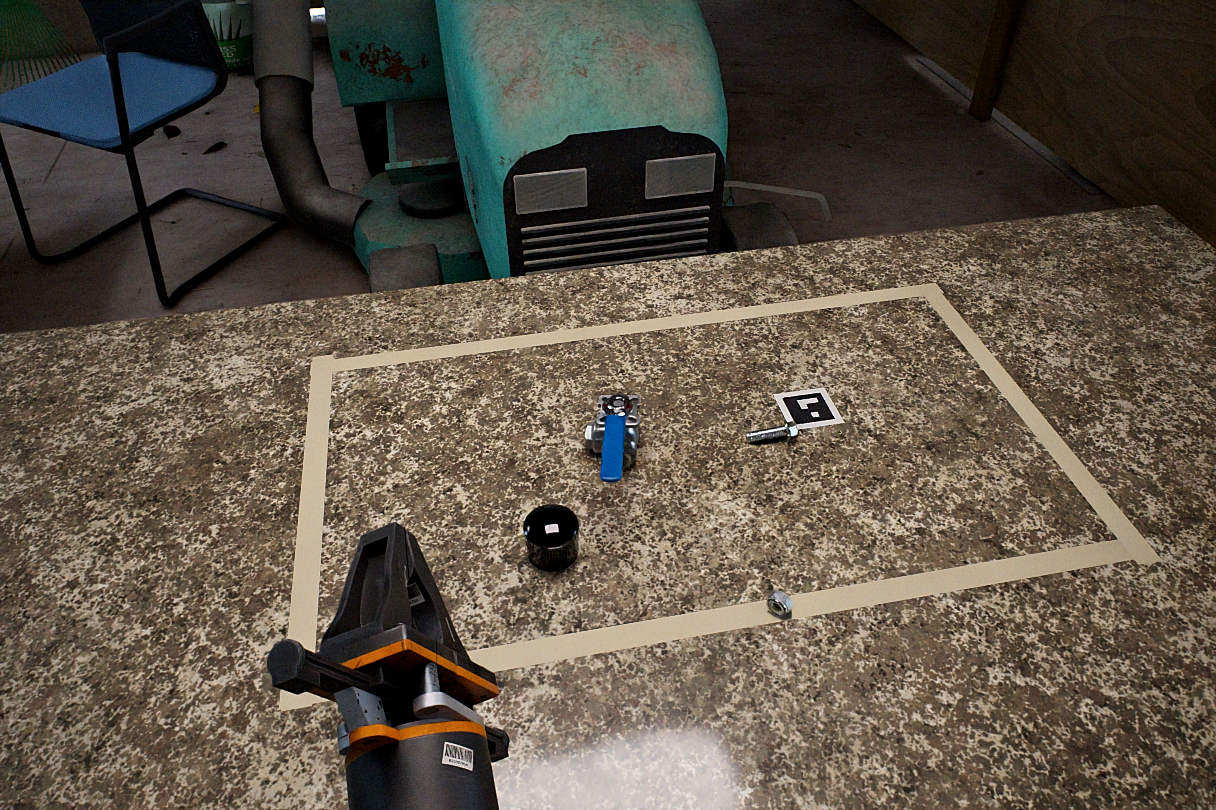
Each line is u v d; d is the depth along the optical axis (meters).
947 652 0.729
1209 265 1.148
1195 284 1.117
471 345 1.045
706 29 1.542
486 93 1.438
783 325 1.066
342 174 2.951
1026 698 0.697
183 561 0.811
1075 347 1.026
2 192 2.892
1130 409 0.945
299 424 0.947
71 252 2.567
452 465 0.898
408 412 0.959
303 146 2.399
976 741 0.671
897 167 2.930
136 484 0.885
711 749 0.669
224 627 0.757
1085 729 0.677
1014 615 0.754
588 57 1.433
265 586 0.789
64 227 2.718
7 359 1.039
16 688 0.717
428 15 2.450
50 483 0.887
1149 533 0.819
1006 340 1.037
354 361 1.026
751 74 3.538
